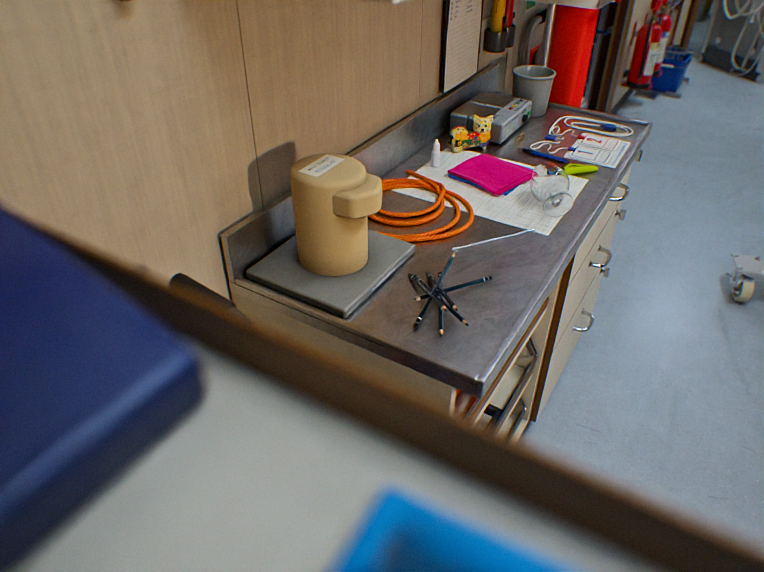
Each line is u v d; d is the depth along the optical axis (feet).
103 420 0.675
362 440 0.777
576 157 4.890
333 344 3.266
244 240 3.427
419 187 4.447
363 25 3.885
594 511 0.639
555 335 4.981
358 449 0.765
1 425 0.639
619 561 0.641
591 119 5.588
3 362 0.692
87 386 0.697
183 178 2.981
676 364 6.654
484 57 5.783
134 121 2.625
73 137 2.397
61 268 0.811
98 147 2.511
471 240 3.868
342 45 3.761
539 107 5.593
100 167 2.551
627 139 5.233
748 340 6.975
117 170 2.631
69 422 0.661
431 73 4.931
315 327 3.274
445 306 3.242
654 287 7.833
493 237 3.898
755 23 14.562
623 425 5.949
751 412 6.070
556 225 4.024
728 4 15.106
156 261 3.002
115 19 2.386
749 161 11.069
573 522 0.667
